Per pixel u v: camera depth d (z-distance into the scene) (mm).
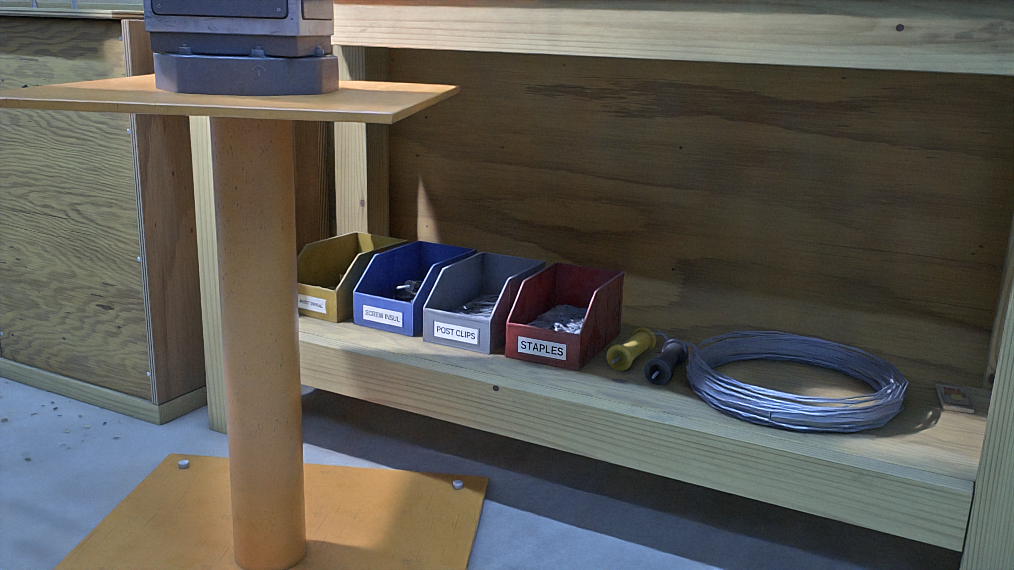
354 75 2025
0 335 2088
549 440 1496
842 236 1751
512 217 2077
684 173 1867
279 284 1267
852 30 1110
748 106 1778
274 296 1266
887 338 1755
